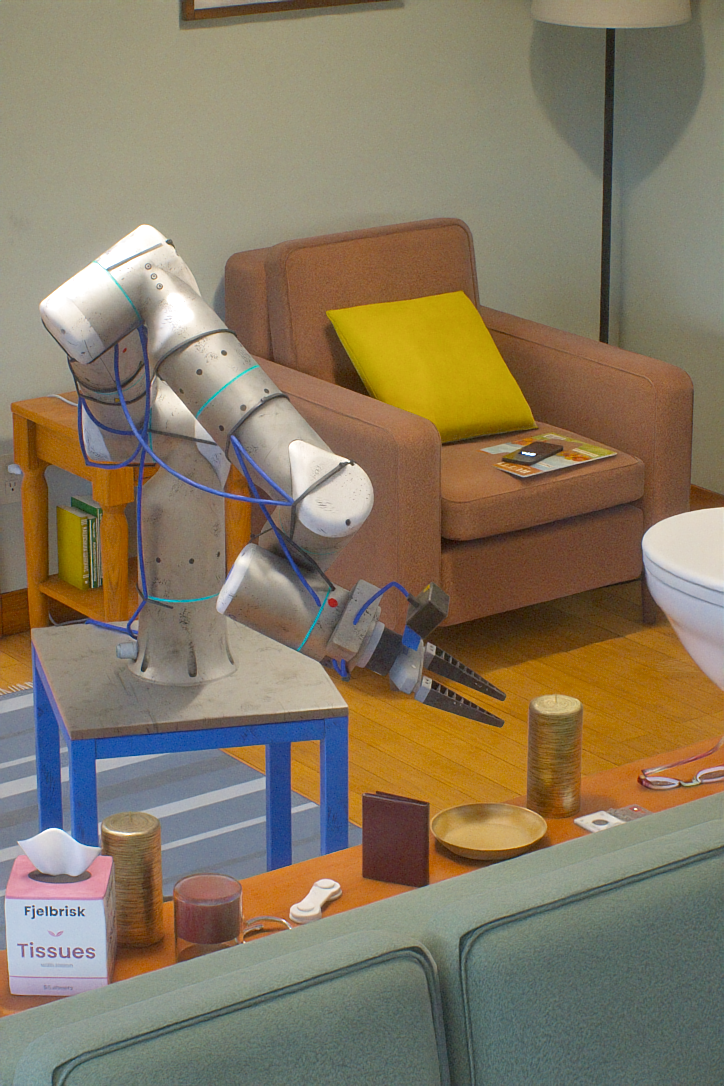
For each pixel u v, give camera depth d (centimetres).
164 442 402.6
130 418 370.5
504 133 697.9
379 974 314.2
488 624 656.2
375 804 353.9
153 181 641.8
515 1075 324.2
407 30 672.7
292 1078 305.7
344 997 310.5
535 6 671.6
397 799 353.5
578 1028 326.9
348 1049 309.5
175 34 635.3
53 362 638.4
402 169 682.3
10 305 628.0
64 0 616.3
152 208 643.5
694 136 700.0
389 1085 313.0
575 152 712.9
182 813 553.9
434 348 638.9
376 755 583.1
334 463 361.4
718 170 695.5
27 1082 294.1
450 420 632.8
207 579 409.8
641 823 358.5
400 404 630.1
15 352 631.9
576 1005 326.6
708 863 340.4
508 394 643.9
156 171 641.6
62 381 641.1
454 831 370.0
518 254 710.3
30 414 620.5
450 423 632.9
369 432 598.3
